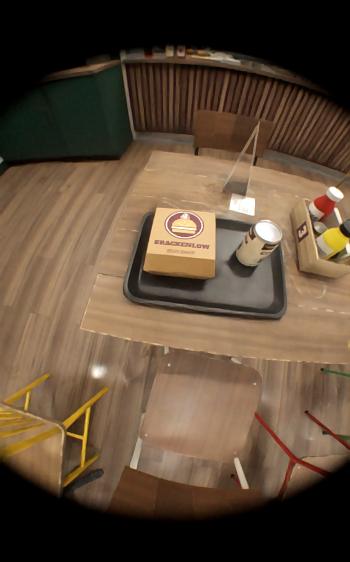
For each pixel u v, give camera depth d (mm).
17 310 1091
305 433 844
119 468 767
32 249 1274
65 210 1425
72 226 1358
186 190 511
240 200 503
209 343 354
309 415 849
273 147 1698
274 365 1013
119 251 427
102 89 1005
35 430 489
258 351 349
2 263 1223
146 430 519
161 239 318
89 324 361
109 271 407
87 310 372
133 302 382
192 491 322
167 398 563
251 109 1357
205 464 791
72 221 1378
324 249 354
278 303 377
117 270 408
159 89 1304
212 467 783
